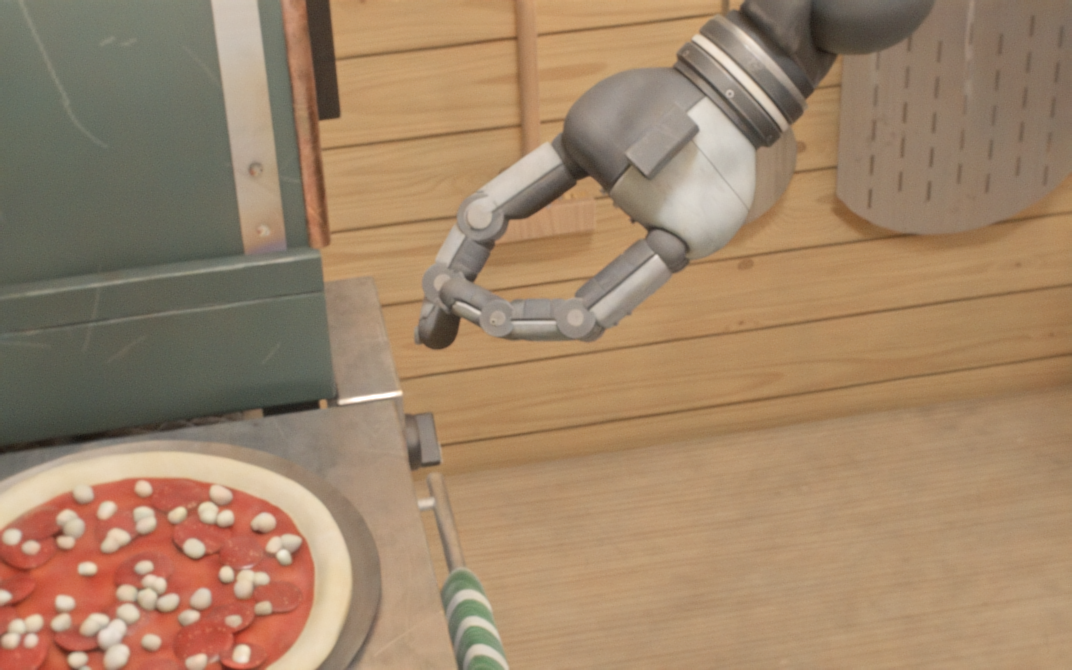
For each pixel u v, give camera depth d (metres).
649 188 0.933
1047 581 2.772
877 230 2.897
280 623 1.410
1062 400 3.086
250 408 1.627
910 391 3.064
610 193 0.948
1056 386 3.114
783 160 2.744
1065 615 2.719
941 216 2.841
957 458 2.984
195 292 1.561
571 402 2.954
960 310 3.002
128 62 1.483
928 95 2.735
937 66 2.714
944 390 3.076
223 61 1.493
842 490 2.934
